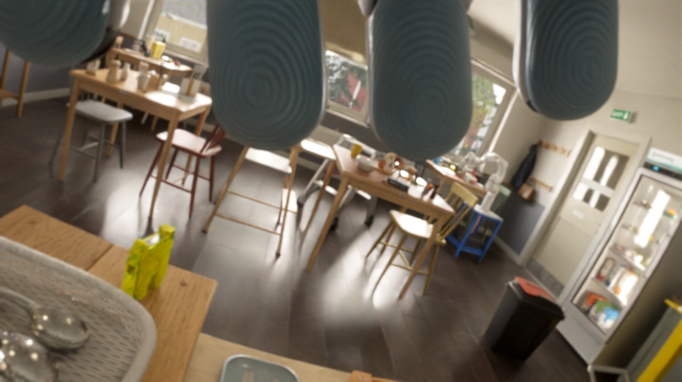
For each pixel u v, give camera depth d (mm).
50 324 259
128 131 3504
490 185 3814
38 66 3009
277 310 1892
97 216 1936
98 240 425
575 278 3666
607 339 2388
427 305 2610
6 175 1814
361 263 2867
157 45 3909
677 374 1800
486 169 5311
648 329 2432
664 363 1695
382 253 3206
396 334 2104
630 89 3567
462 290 3127
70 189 2048
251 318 1743
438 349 2104
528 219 4842
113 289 316
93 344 279
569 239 4075
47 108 3112
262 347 1583
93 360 264
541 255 4462
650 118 3235
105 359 273
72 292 313
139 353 269
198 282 444
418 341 2114
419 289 2820
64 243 386
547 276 4208
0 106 2566
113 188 2319
